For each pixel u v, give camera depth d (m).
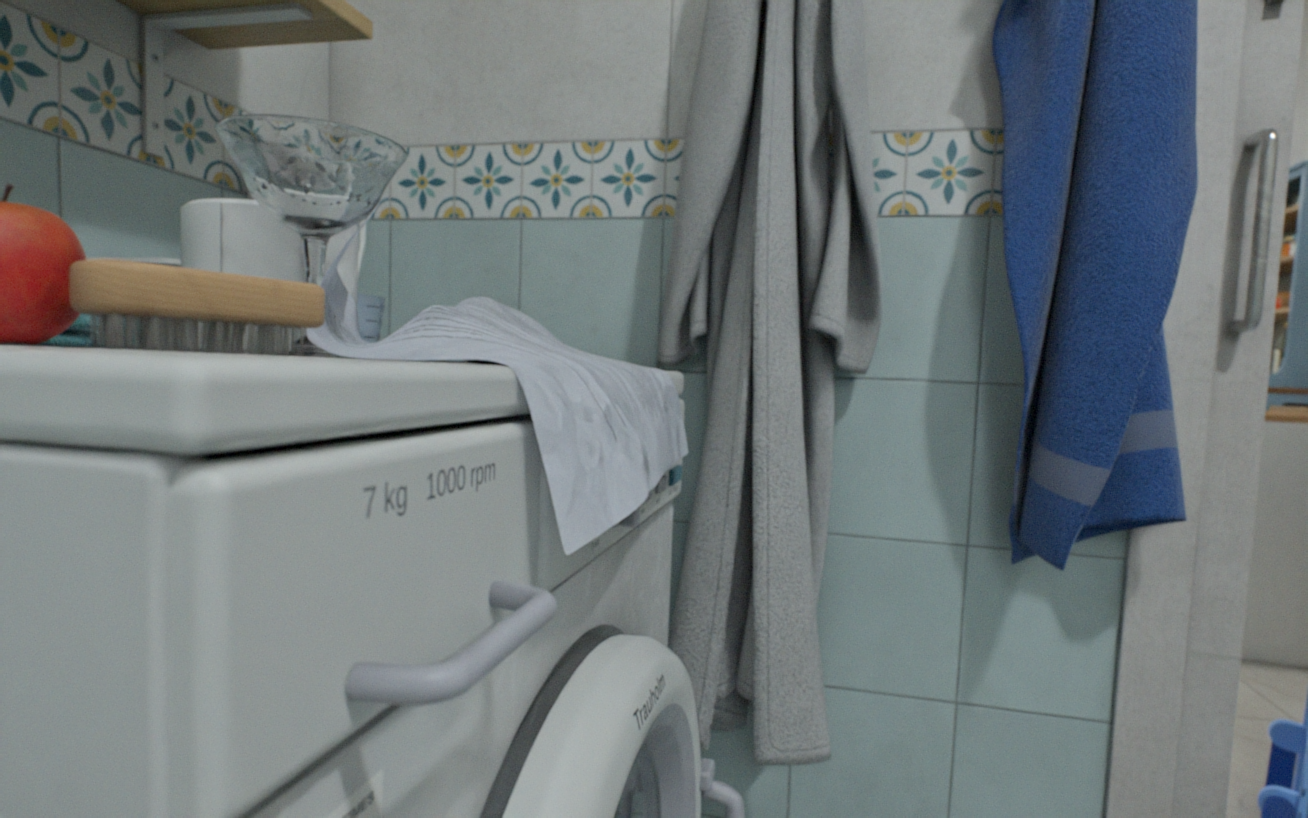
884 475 0.964
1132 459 0.817
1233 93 0.844
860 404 0.965
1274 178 0.878
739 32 0.824
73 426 0.187
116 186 0.790
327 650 0.229
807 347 0.899
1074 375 0.785
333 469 0.228
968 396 0.935
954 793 0.969
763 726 0.826
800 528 0.829
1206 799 0.977
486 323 0.485
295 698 0.216
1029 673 0.940
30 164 0.706
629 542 0.604
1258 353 0.933
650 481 0.496
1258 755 1.813
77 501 0.188
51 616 0.193
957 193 0.922
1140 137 0.745
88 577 0.189
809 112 0.846
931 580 0.959
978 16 0.907
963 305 0.930
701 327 0.899
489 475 0.330
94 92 0.760
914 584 0.964
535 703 0.449
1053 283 0.818
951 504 0.948
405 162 1.084
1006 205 0.817
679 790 0.637
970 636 0.952
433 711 0.310
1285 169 0.915
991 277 0.921
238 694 0.195
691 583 0.877
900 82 0.931
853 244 0.904
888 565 0.970
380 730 0.273
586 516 0.389
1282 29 0.907
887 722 0.982
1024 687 0.942
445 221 1.077
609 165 1.017
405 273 1.096
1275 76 0.912
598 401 0.446
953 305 0.933
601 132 1.019
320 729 0.228
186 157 0.870
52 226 0.304
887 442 0.960
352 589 0.239
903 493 0.960
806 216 0.858
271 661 0.206
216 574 0.187
